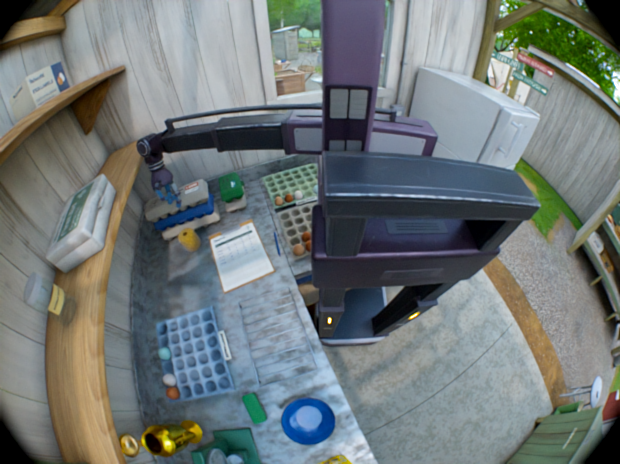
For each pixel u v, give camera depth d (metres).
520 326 1.215
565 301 1.196
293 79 3.504
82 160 0.472
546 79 1.563
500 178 0.285
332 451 0.398
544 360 0.928
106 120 0.553
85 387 0.159
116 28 0.305
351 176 0.283
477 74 0.939
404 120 0.437
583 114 1.123
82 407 0.132
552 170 2.305
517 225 0.301
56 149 0.327
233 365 0.575
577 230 1.766
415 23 0.655
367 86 0.239
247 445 0.396
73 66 0.296
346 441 0.417
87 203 0.327
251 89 0.760
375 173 0.286
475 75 0.958
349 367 1.259
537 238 1.771
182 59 0.546
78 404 0.132
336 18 0.169
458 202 0.261
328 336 1.125
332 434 0.435
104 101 0.493
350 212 0.288
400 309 0.811
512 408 0.781
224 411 0.477
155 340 0.607
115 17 0.266
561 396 0.575
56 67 0.155
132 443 0.221
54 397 0.113
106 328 0.432
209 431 0.427
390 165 0.298
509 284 1.487
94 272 0.301
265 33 0.577
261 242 0.864
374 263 0.406
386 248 0.398
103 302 0.276
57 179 0.342
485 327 1.290
